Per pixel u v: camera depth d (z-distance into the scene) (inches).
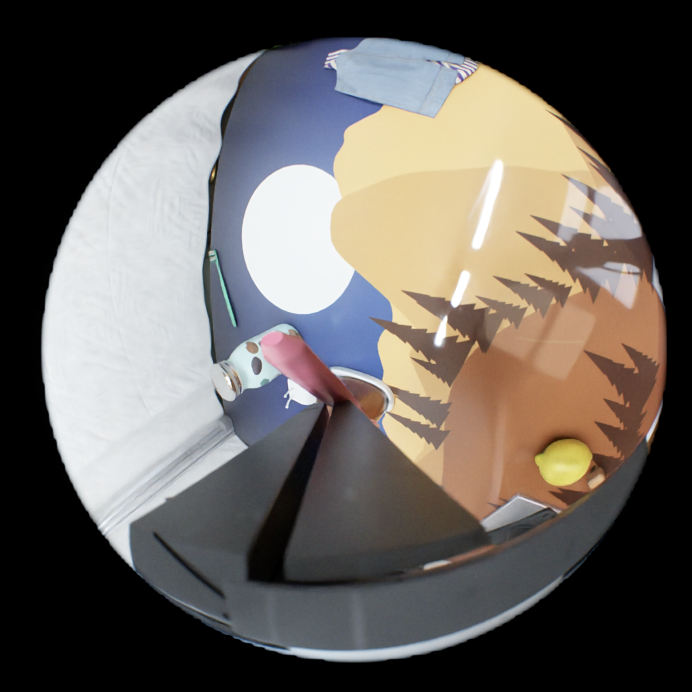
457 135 8.61
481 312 11.91
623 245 6.23
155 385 21.06
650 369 6.75
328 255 14.82
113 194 9.48
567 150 5.85
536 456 11.80
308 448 2.28
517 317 11.04
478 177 9.21
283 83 10.27
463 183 9.70
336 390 3.68
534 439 12.76
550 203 7.97
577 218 7.47
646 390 7.18
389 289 13.90
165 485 22.63
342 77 8.43
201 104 10.52
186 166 13.94
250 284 19.12
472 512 17.64
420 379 15.22
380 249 13.17
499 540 16.40
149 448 21.84
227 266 19.73
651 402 6.81
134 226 12.68
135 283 15.61
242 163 14.76
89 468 12.84
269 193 14.87
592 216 6.88
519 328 11.18
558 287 9.38
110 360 15.04
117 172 8.19
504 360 12.20
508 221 9.46
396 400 16.73
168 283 18.98
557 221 8.16
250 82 10.81
